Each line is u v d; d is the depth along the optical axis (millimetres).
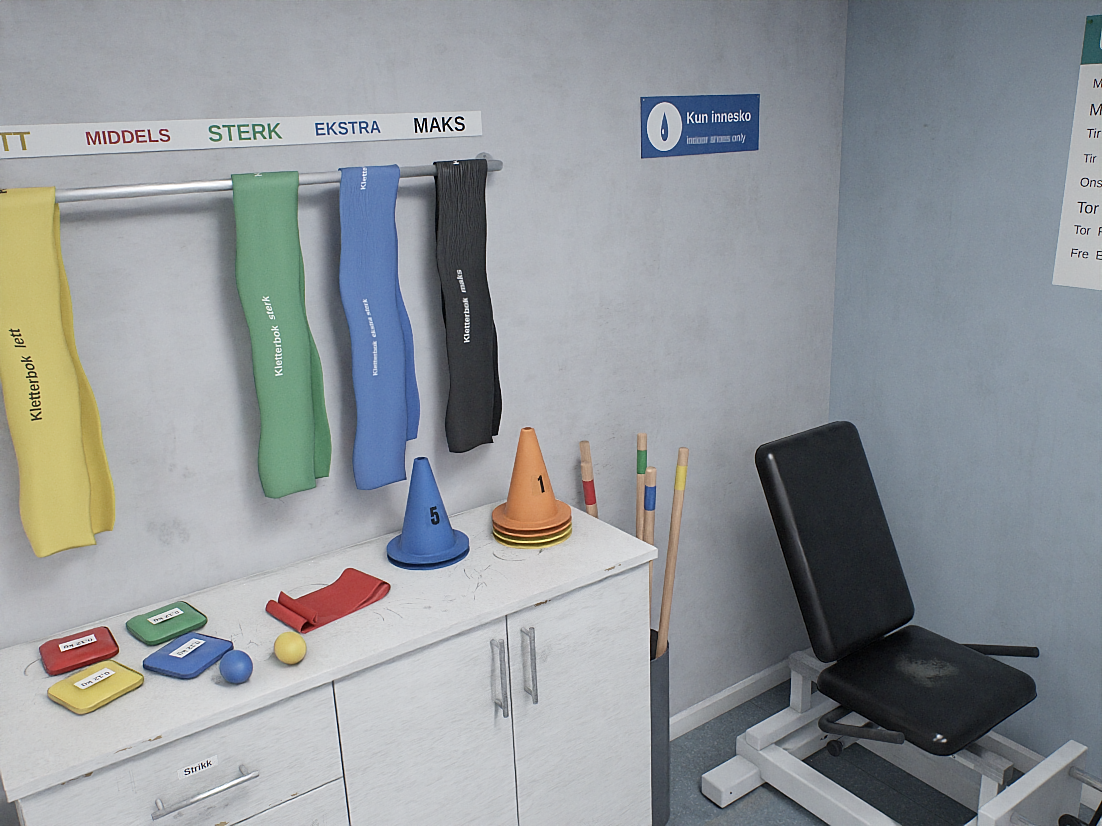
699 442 2605
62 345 1549
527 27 2022
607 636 1939
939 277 2517
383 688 1645
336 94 1814
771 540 2881
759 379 2693
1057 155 2210
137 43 1598
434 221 1992
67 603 1725
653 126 2272
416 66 1895
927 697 2169
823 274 2758
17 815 1754
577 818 2003
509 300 2143
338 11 1782
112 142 1604
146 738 1403
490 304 2015
